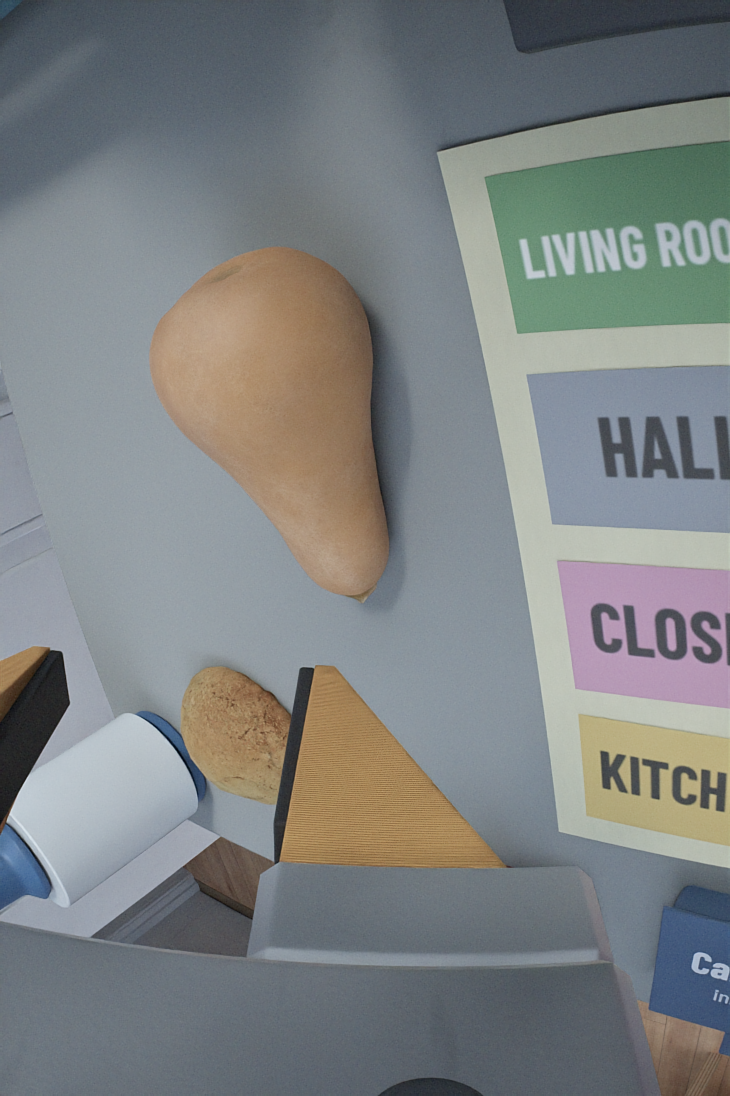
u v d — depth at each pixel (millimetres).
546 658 262
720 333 184
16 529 643
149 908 2413
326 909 54
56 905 742
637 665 240
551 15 127
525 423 233
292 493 243
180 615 398
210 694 379
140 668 450
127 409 359
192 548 368
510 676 279
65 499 430
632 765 255
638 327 198
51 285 361
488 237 215
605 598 238
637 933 288
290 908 54
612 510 225
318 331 213
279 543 328
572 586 244
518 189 202
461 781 317
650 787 254
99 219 320
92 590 450
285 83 235
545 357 220
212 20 240
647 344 199
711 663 222
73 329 363
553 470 233
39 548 671
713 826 242
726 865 245
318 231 253
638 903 281
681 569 218
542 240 204
